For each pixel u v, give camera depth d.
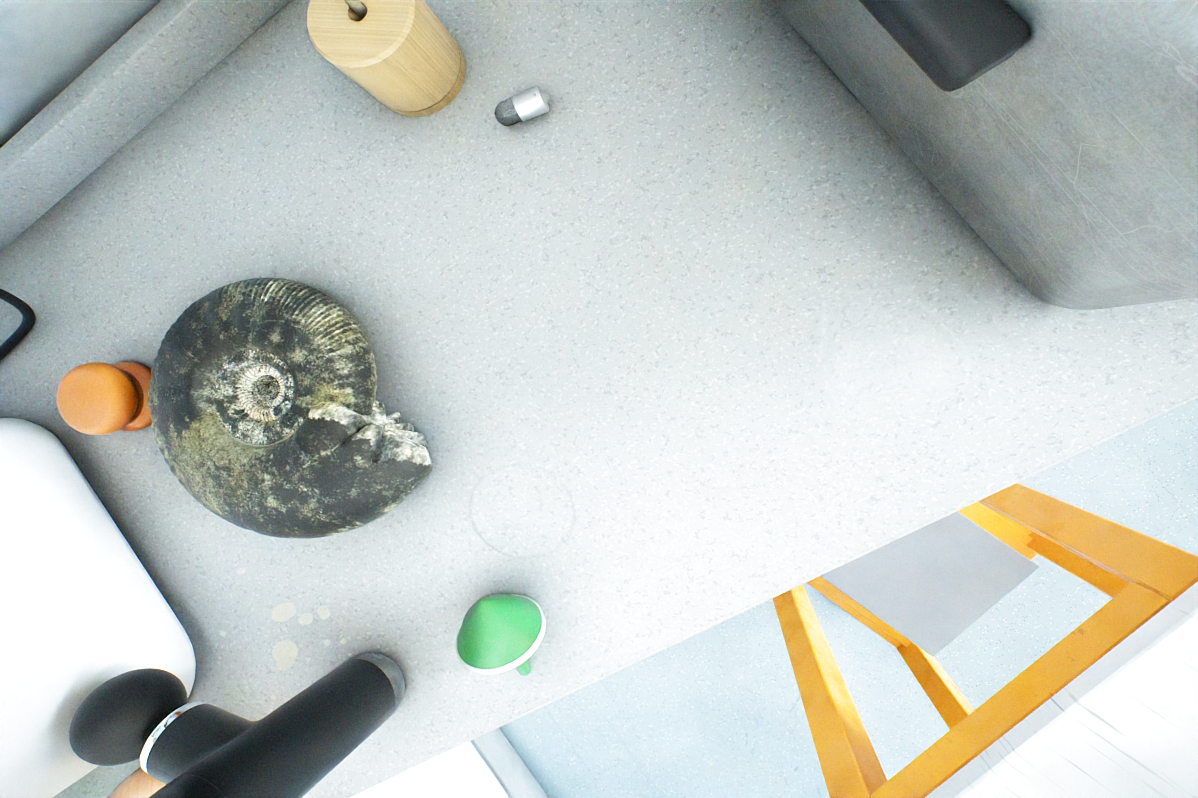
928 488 0.291
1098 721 0.325
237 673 0.384
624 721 1.238
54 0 0.312
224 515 0.332
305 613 0.371
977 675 1.090
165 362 0.336
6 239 0.405
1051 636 1.061
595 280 0.323
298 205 0.360
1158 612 0.332
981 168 0.234
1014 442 0.282
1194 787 0.317
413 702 0.357
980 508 0.879
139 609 0.364
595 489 0.327
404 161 0.344
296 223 0.361
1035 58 0.176
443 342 0.343
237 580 0.381
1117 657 0.329
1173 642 0.316
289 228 0.362
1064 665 0.353
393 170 0.346
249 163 0.366
